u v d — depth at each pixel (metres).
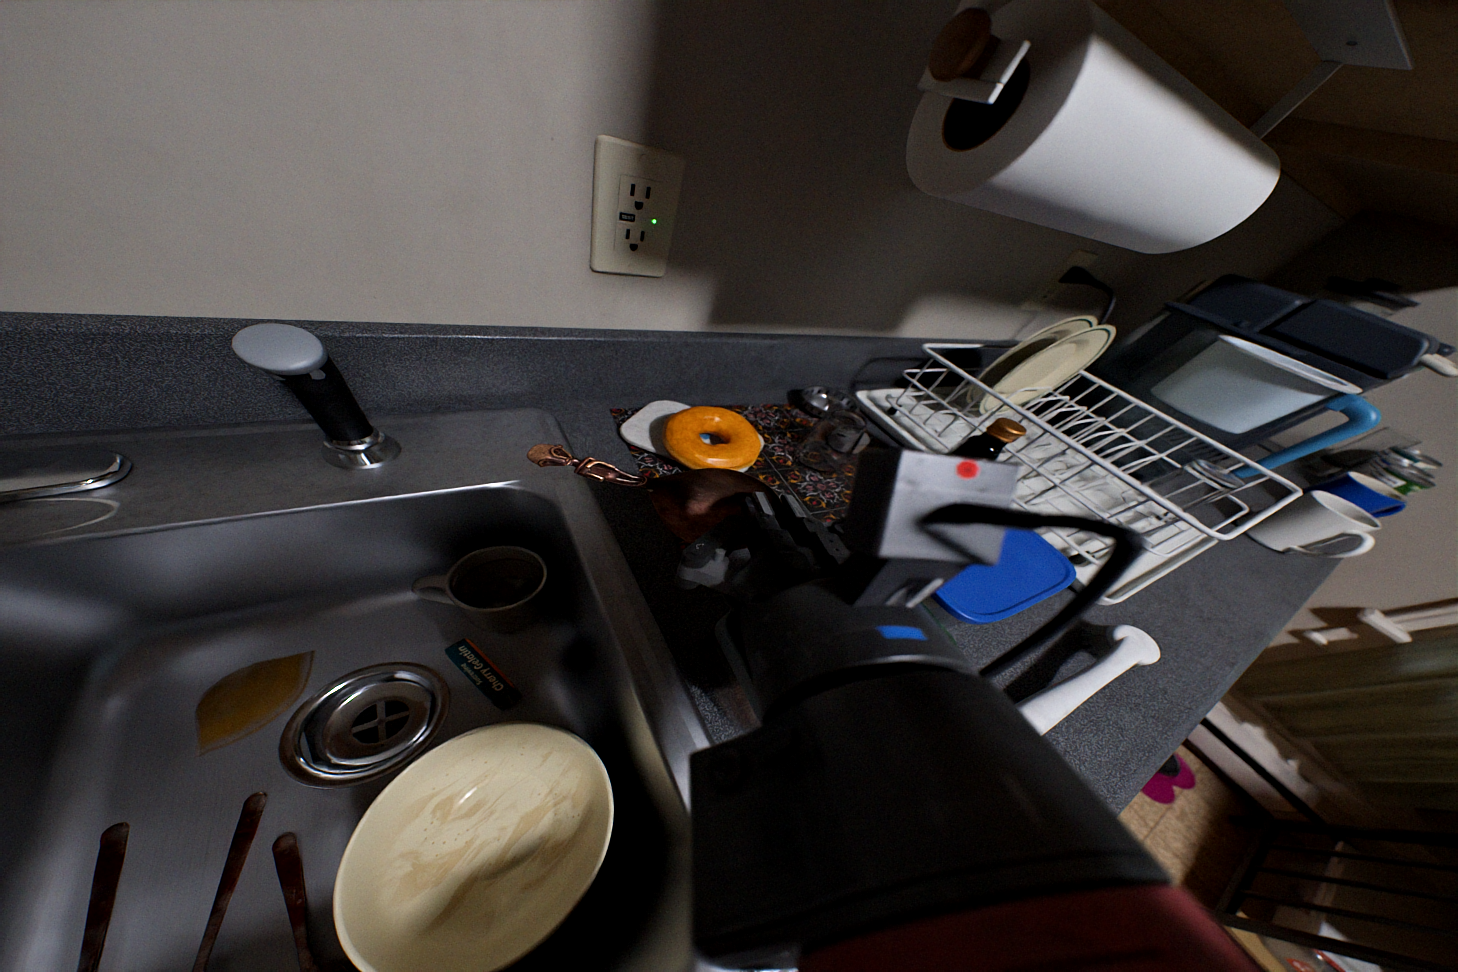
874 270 0.513
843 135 0.363
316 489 0.326
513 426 0.430
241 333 0.240
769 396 0.604
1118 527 0.086
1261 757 1.149
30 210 0.237
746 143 0.341
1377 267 0.873
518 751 0.331
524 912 0.266
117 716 0.323
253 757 0.328
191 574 0.322
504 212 0.321
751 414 0.555
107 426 0.325
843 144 0.369
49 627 0.300
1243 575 0.555
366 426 0.335
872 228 0.458
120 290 0.280
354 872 0.247
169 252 0.272
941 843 0.081
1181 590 0.499
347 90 0.241
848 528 0.139
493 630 0.425
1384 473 0.775
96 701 0.324
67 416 0.315
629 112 0.296
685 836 0.238
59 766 0.294
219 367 0.324
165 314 0.299
